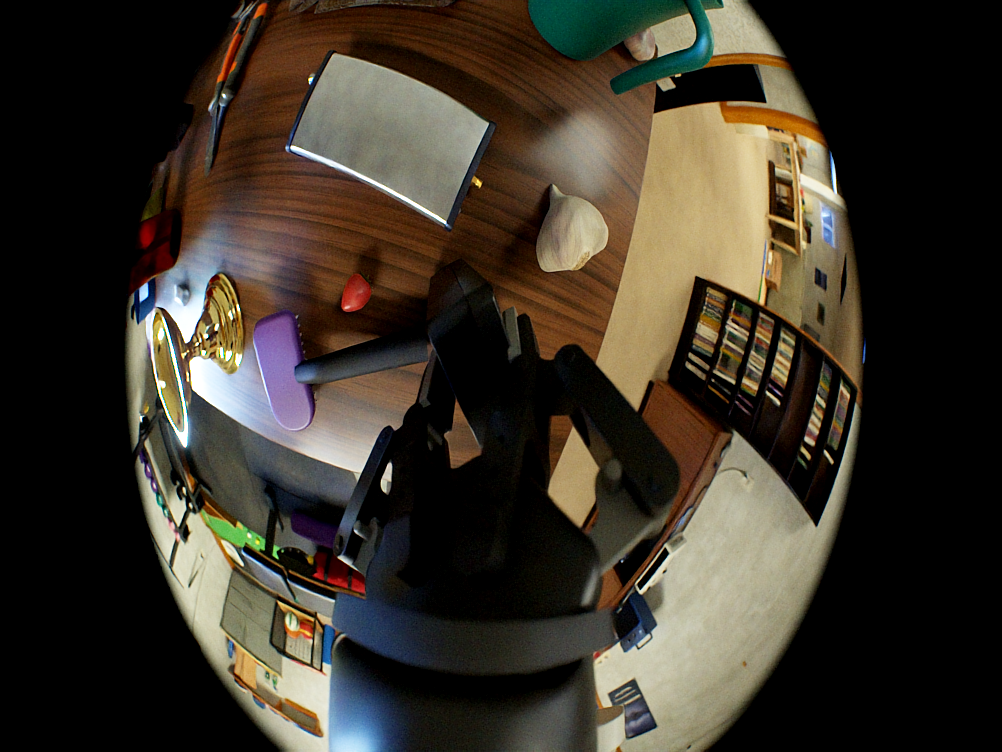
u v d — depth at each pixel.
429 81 0.147
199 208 0.081
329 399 0.209
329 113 0.112
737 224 1.258
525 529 0.056
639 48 0.139
